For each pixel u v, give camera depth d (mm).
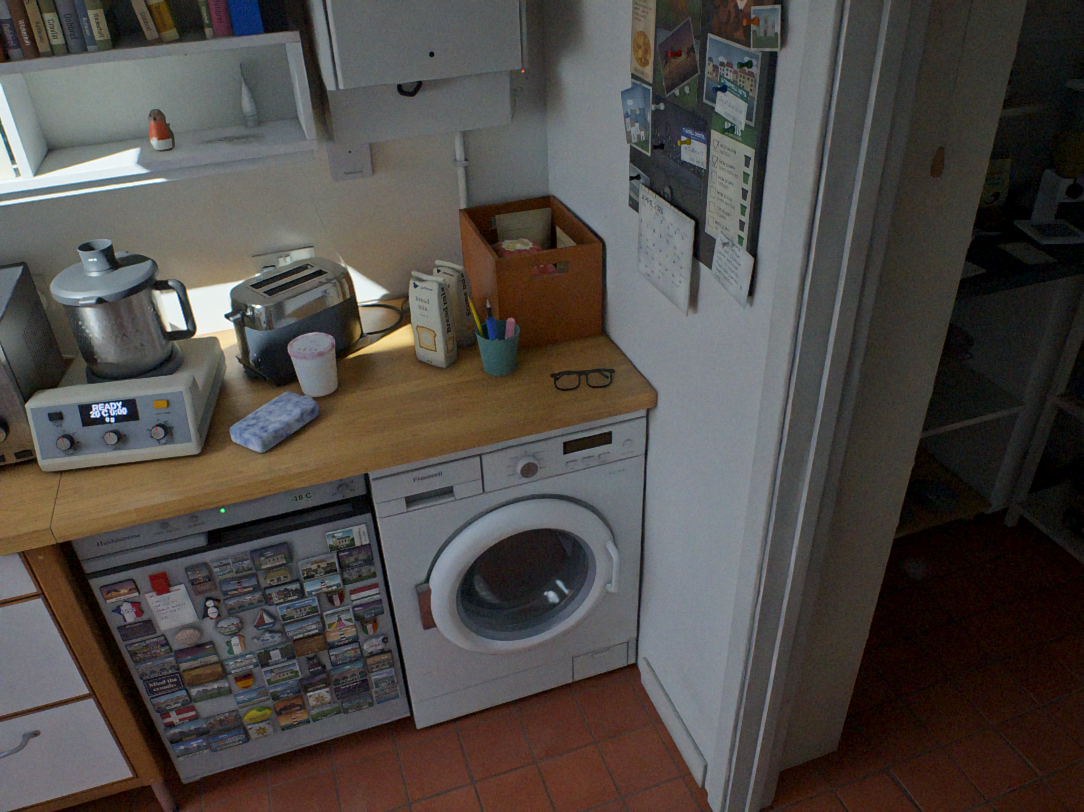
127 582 1596
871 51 1006
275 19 1559
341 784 2004
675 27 1330
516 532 1804
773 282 1245
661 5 1356
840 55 999
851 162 1080
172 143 1664
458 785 1994
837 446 1353
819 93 1032
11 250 1794
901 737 2052
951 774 1962
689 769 2000
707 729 1873
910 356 1400
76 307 1542
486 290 1910
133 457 1574
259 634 1773
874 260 1177
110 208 1819
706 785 1952
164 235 1885
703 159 1334
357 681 1937
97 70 1670
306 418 1673
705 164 1332
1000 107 1197
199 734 1861
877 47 1004
